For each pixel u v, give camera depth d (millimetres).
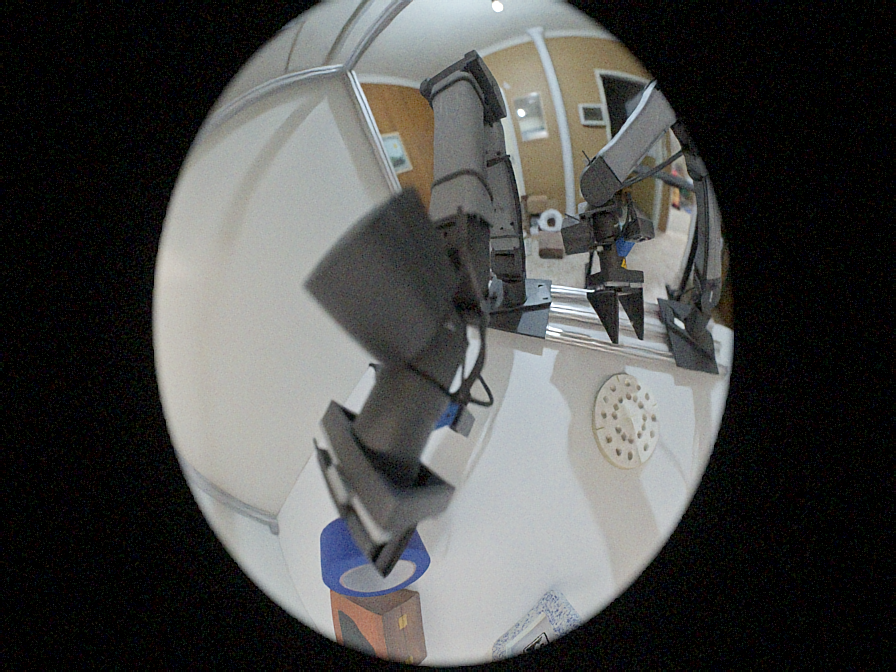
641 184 1247
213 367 131
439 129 129
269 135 148
